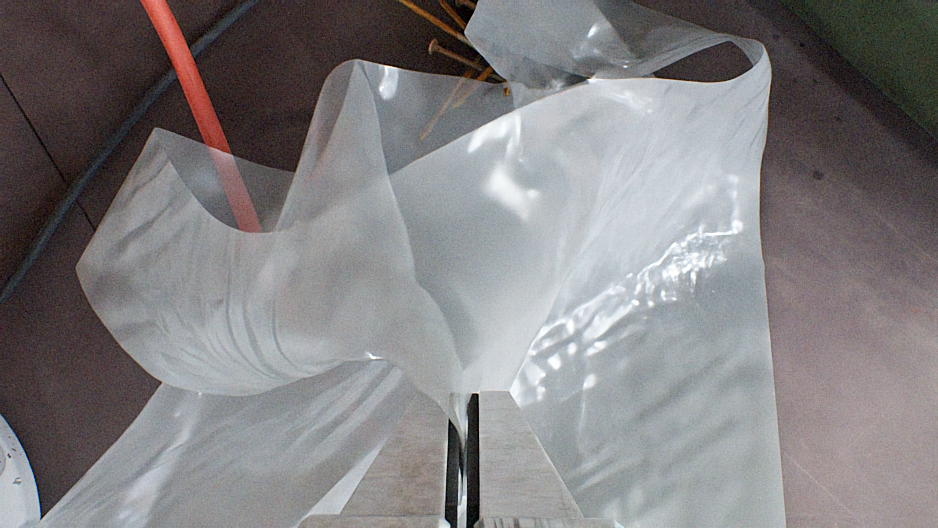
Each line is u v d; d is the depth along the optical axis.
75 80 0.333
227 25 0.341
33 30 0.343
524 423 0.128
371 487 0.115
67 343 0.289
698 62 0.343
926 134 0.331
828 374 0.290
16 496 0.258
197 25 0.346
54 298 0.295
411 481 0.116
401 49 0.342
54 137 0.322
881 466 0.277
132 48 0.340
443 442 0.124
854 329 0.297
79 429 0.277
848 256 0.308
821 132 0.329
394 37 0.345
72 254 0.302
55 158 0.318
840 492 0.273
